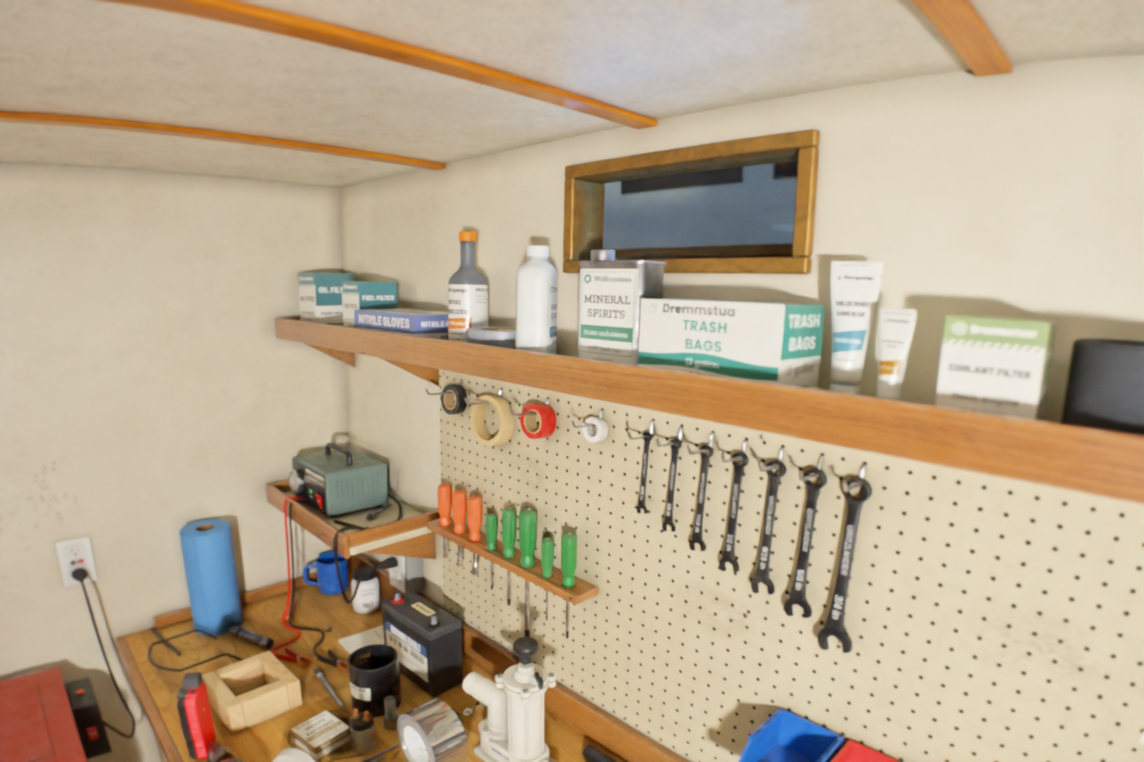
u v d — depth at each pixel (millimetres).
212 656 1304
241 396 1486
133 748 1383
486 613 1287
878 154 679
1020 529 602
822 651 771
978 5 454
